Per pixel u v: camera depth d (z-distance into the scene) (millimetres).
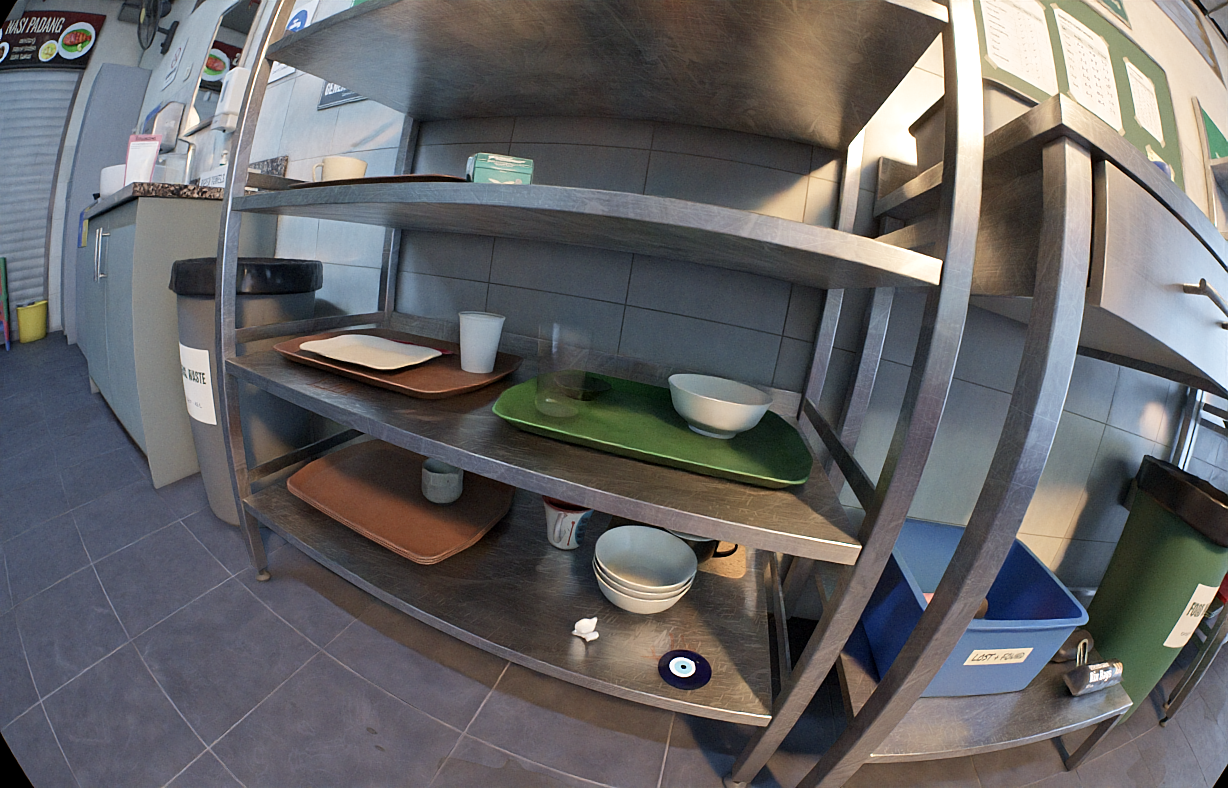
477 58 522
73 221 1045
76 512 437
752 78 489
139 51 1227
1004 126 259
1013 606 510
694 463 439
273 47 398
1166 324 170
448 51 494
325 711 434
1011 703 360
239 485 573
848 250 307
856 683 464
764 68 453
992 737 313
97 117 931
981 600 267
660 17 382
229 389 539
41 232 939
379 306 918
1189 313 154
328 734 398
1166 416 516
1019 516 249
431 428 458
